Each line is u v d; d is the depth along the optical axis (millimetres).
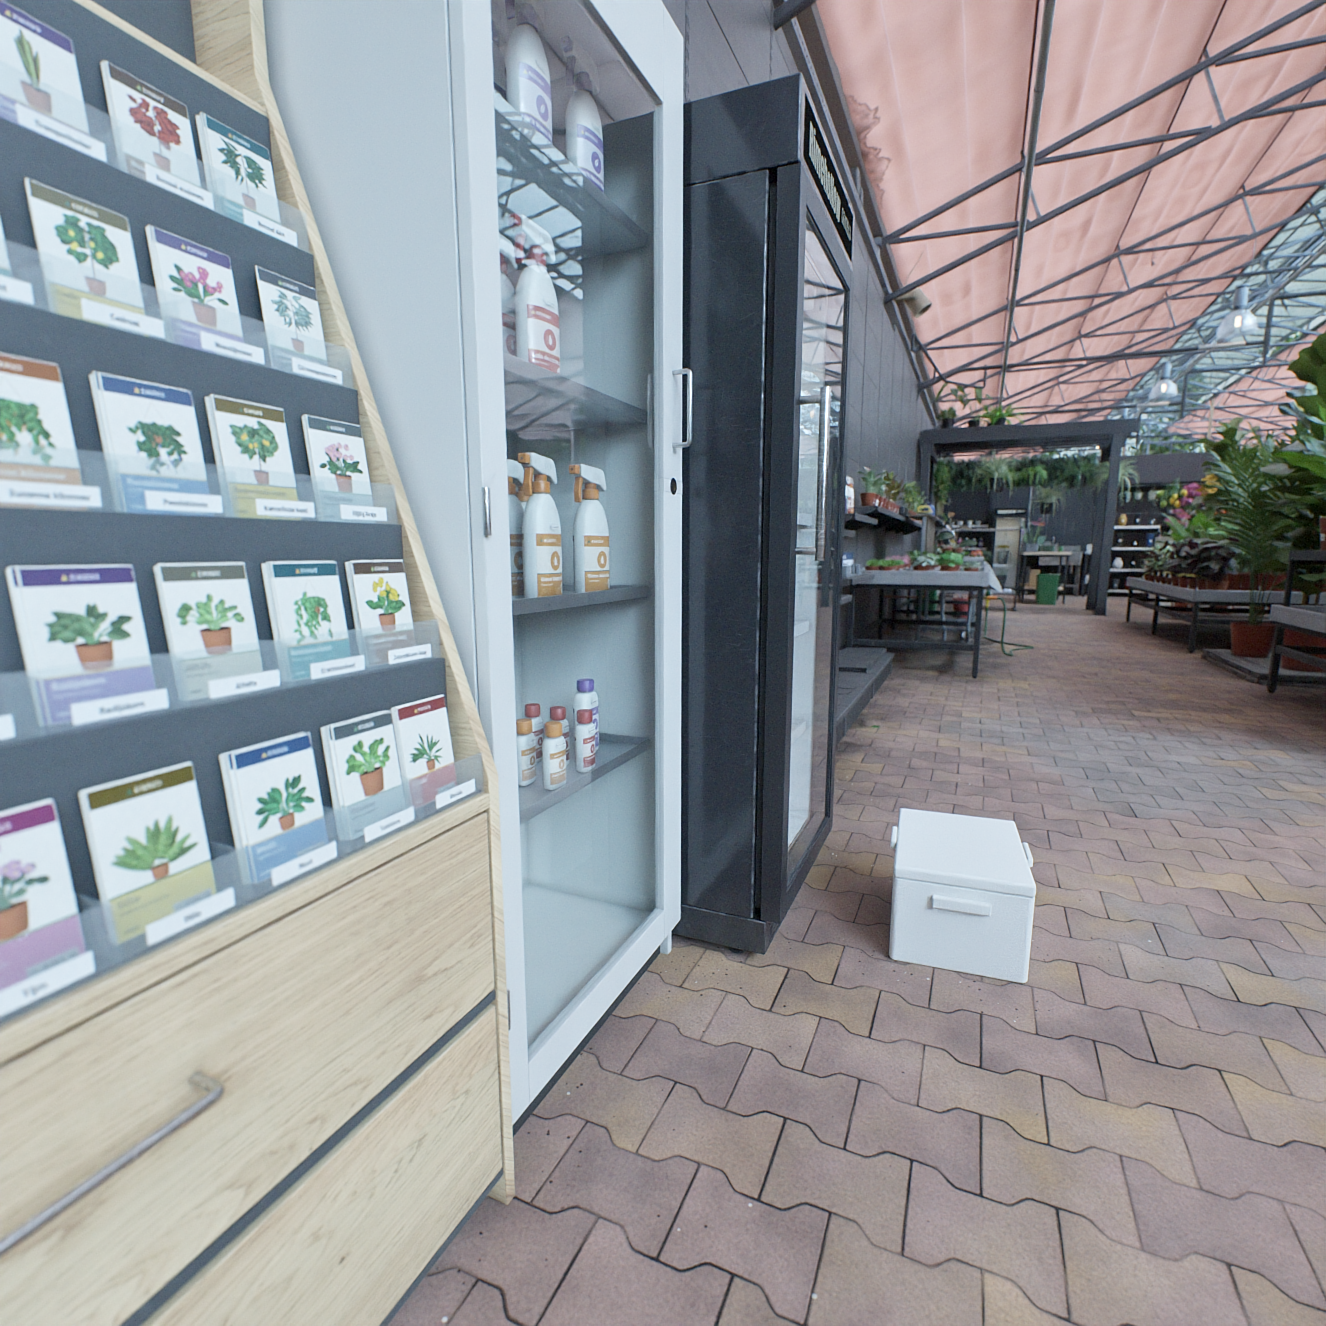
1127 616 9267
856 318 5569
